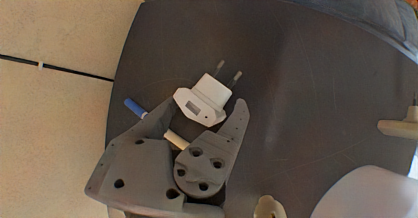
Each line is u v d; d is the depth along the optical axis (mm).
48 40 115
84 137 229
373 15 341
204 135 60
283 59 140
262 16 145
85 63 197
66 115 181
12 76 75
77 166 213
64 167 181
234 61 156
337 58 120
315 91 130
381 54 94
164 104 102
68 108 183
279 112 142
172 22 180
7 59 60
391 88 91
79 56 180
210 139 57
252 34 150
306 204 128
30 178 107
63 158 180
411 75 71
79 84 197
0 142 62
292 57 137
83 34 171
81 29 163
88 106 228
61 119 172
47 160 145
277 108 143
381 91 98
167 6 184
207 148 52
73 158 203
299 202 131
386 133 89
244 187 152
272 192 142
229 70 158
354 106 114
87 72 207
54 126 159
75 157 208
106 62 245
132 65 200
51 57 129
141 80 193
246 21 151
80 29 162
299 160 134
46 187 136
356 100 113
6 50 56
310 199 127
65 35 140
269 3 142
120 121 206
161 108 97
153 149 51
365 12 367
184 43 174
